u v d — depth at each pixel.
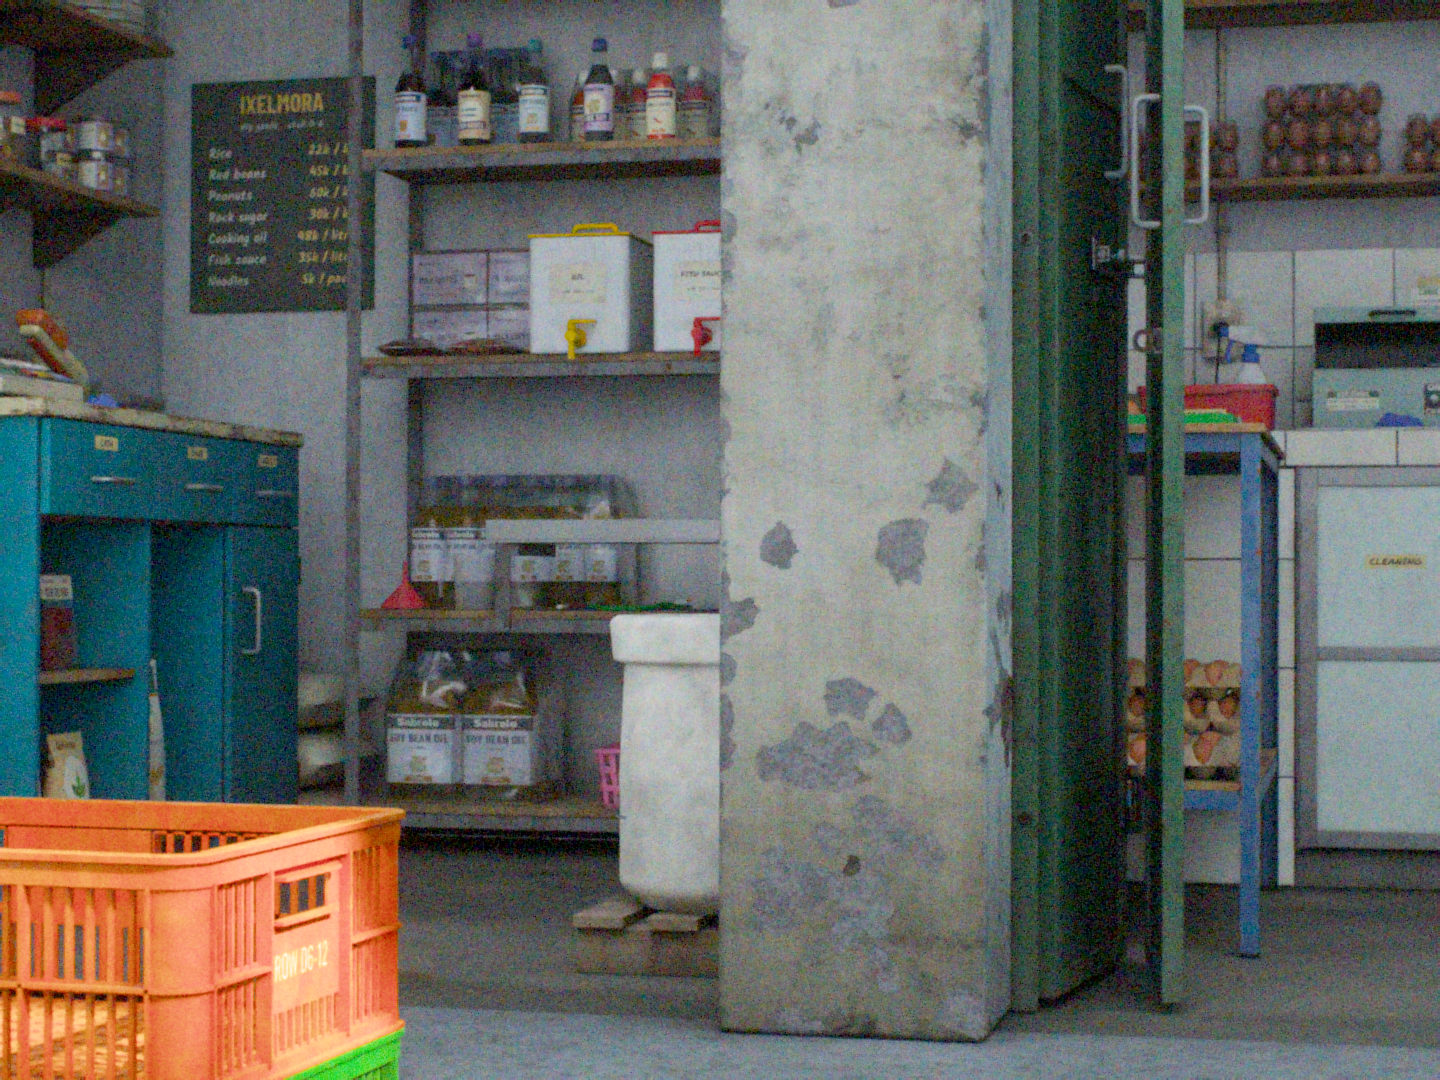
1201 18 5.481
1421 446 4.909
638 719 3.918
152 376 6.075
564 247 5.478
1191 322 5.581
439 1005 3.573
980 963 3.288
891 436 3.320
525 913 4.565
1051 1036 3.343
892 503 3.319
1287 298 5.536
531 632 5.495
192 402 6.108
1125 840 3.933
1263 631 4.983
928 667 3.306
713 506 5.821
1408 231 5.487
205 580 5.190
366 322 6.012
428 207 5.981
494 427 5.939
